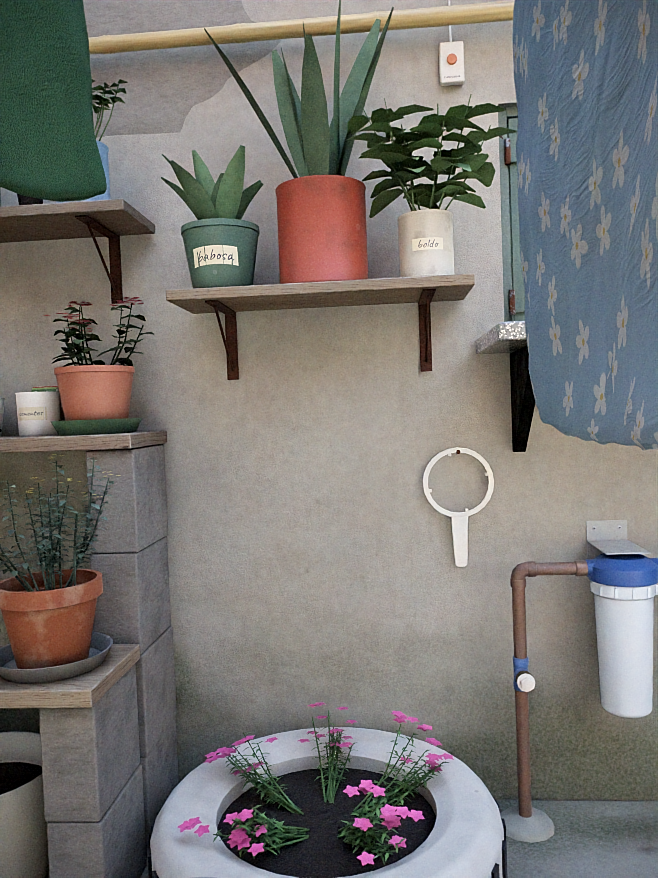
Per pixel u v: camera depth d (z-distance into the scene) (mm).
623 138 496
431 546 1481
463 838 1077
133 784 1257
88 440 1296
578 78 603
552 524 1459
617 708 1331
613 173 522
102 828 1119
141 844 1285
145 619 1348
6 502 1548
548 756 1477
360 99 1312
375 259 1469
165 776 1431
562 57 642
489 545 1471
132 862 1239
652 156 409
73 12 818
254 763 1284
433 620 1485
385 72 1454
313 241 1293
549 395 720
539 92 725
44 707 1090
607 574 1315
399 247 1336
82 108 808
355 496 1489
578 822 1396
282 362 1491
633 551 1330
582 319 614
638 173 451
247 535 1510
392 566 1489
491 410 1462
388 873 1005
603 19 533
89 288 1517
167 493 1521
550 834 1353
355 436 1484
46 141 740
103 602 1321
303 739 1374
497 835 1112
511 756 1483
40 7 752
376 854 1110
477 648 1480
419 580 1485
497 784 1487
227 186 1310
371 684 1501
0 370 1539
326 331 1481
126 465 1308
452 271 1311
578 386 629
